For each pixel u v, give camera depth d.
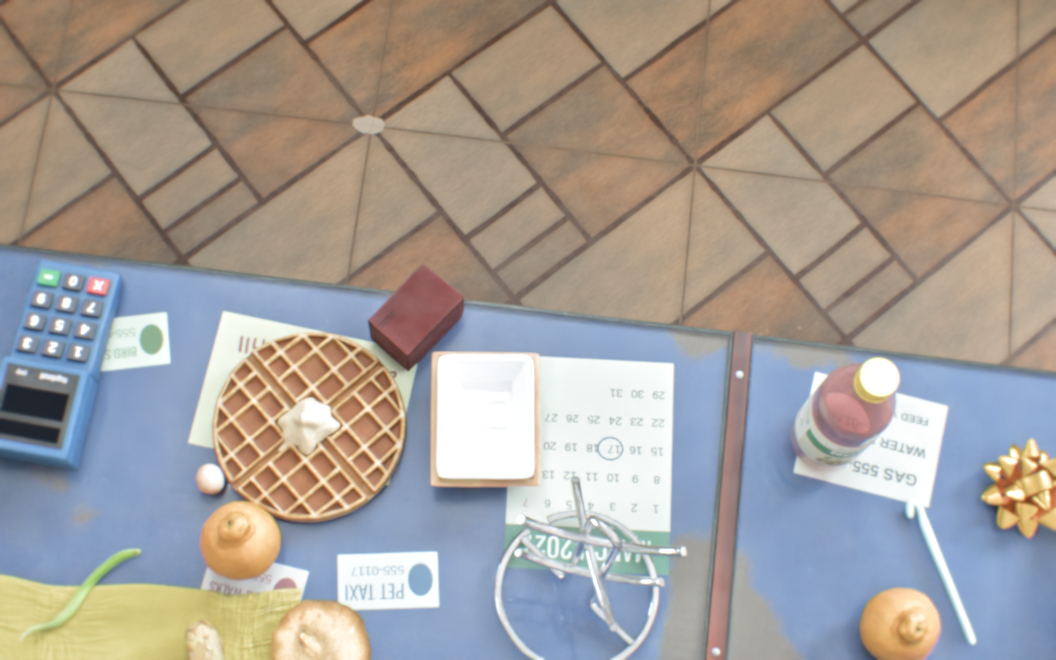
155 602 1.507
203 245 2.576
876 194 2.640
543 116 2.658
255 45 2.675
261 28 2.684
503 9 2.709
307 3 2.700
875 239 2.619
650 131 2.657
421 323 1.540
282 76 2.661
